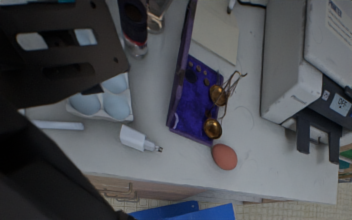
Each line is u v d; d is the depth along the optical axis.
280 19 0.431
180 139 0.401
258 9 0.488
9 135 0.059
